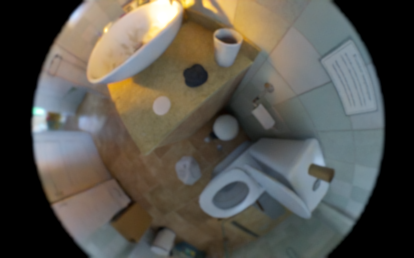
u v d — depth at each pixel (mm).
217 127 794
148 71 290
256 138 893
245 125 908
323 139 217
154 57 210
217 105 562
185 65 288
